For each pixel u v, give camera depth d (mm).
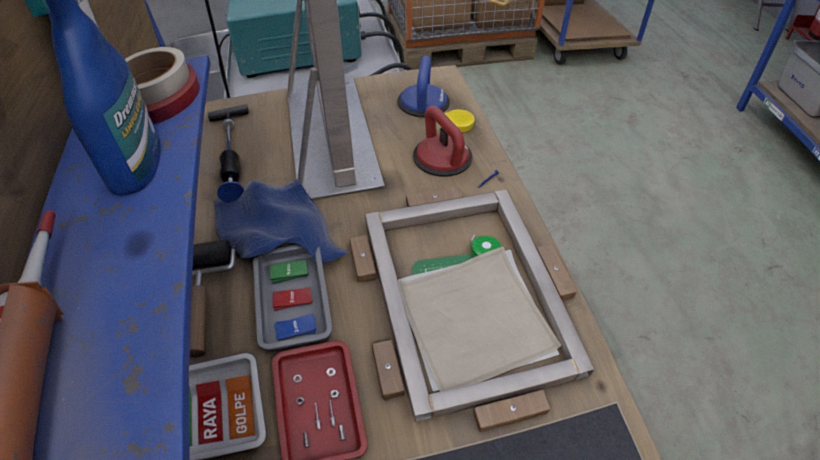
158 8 2484
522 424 636
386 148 989
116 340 367
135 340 367
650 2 2557
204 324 711
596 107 2593
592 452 604
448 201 861
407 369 662
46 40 496
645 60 2950
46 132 486
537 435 622
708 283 1850
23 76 443
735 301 1792
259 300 732
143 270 411
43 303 342
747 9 3676
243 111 1057
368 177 927
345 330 728
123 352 360
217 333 723
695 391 1562
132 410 330
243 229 840
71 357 355
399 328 703
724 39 3237
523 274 792
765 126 2548
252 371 664
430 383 674
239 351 704
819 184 2243
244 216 863
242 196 885
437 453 612
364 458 609
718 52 3093
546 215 2082
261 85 1355
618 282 1860
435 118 913
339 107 780
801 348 1643
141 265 415
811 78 2167
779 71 2992
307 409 646
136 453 310
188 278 412
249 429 625
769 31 3420
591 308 1787
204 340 697
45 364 329
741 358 1633
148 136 475
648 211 2100
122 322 377
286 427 625
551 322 724
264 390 667
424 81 992
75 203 465
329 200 898
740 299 1797
